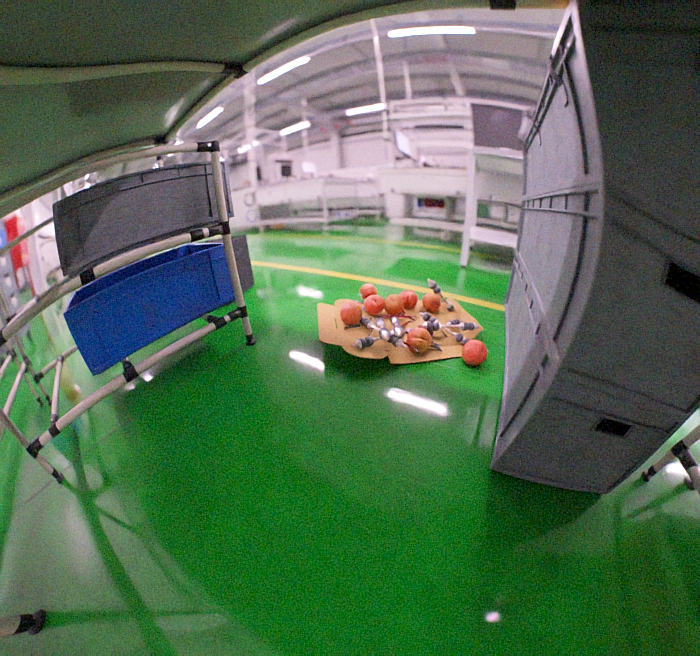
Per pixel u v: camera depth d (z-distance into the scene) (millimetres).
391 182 2574
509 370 579
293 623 139
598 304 169
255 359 772
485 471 374
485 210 7317
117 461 371
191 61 210
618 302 144
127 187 401
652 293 91
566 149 197
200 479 390
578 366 211
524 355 460
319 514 344
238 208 4738
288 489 390
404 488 378
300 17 157
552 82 119
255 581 213
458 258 1854
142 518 264
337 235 3073
